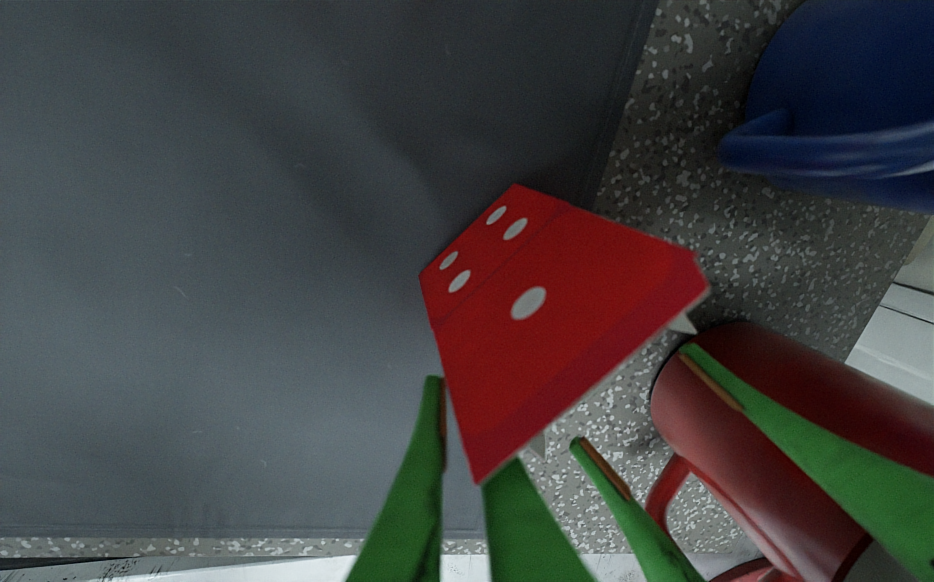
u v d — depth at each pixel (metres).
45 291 0.141
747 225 0.182
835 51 0.126
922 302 0.938
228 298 0.152
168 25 0.121
